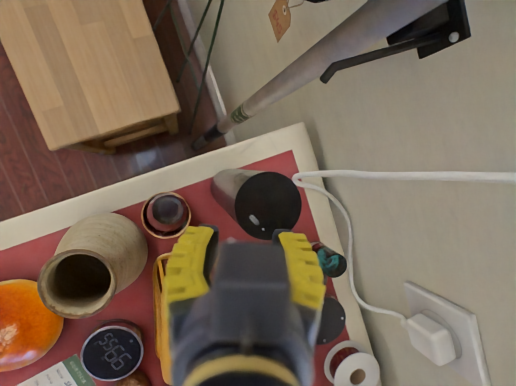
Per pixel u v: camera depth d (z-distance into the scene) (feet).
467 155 0.715
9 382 1.156
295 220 0.708
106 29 1.940
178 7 3.424
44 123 1.907
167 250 1.249
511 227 0.674
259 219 0.687
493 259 0.747
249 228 0.684
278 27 1.061
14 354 0.996
